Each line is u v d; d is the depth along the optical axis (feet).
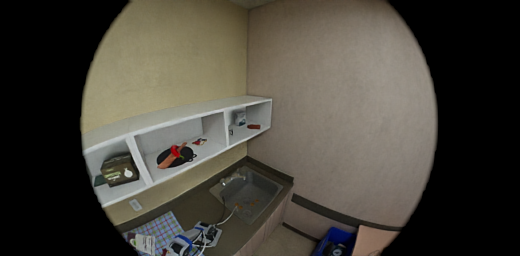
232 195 3.852
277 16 2.685
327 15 2.001
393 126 1.805
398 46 1.285
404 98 1.525
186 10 1.866
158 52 1.804
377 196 2.193
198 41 2.381
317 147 3.061
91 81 0.821
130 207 1.662
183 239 1.197
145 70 1.719
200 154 2.265
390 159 1.929
